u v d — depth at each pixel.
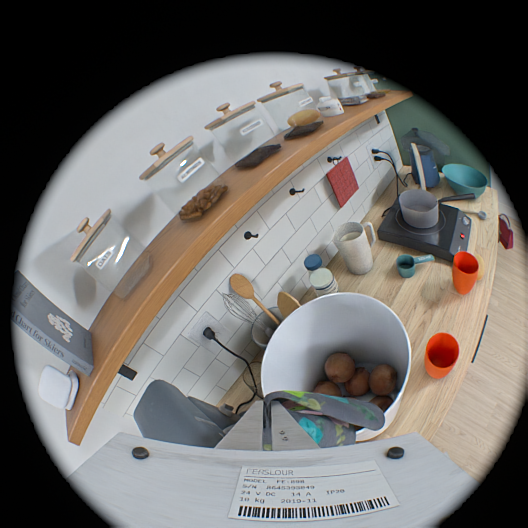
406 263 0.721
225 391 0.801
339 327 0.514
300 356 0.525
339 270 0.856
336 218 0.831
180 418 0.366
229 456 0.068
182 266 0.334
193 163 0.313
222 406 0.582
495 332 1.102
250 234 0.628
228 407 0.586
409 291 0.677
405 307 0.659
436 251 0.649
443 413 0.453
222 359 0.739
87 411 0.289
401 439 0.071
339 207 0.819
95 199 0.342
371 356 0.588
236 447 0.103
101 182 0.333
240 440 0.111
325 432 0.207
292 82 0.466
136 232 0.443
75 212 0.320
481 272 0.524
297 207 0.697
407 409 0.513
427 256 0.650
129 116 0.287
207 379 0.729
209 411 0.512
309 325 0.493
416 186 0.898
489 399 0.940
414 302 0.651
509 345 0.989
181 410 0.385
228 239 0.596
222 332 0.695
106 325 0.365
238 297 0.636
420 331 0.598
